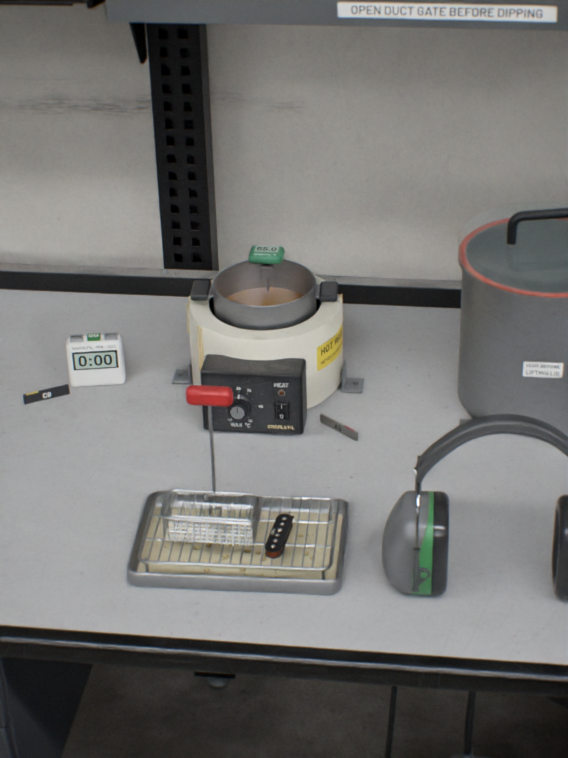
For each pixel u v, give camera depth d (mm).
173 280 2205
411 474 1835
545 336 1813
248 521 1657
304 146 2249
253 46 2180
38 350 2103
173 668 1597
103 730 2579
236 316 1903
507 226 1842
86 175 2321
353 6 1616
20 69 2245
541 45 2123
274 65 2190
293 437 1908
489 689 1555
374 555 1706
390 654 1570
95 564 1706
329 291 1932
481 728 2560
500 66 2147
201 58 2058
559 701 1648
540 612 1618
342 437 1905
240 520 1715
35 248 2399
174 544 1726
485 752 2514
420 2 1604
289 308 1896
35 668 1814
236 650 1582
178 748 2540
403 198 2272
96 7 2180
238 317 1903
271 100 2219
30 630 1615
